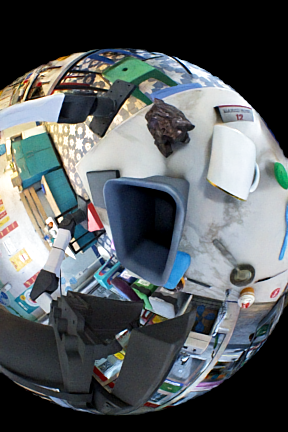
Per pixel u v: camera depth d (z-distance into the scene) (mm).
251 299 140
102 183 374
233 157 79
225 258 224
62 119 140
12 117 68
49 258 423
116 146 277
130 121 205
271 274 97
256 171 82
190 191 223
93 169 389
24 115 84
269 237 102
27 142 1337
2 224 1528
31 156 1463
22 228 1816
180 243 315
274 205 71
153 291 1333
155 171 254
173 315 1046
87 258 2724
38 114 102
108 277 1981
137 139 229
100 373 1439
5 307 1363
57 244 465
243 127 51
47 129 1600
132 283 1584
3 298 1262
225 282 246
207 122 106
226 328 593
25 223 1854
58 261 428
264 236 115
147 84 397
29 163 1467
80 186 1909
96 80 506
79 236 2202
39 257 2037
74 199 2117
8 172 1487
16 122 86
